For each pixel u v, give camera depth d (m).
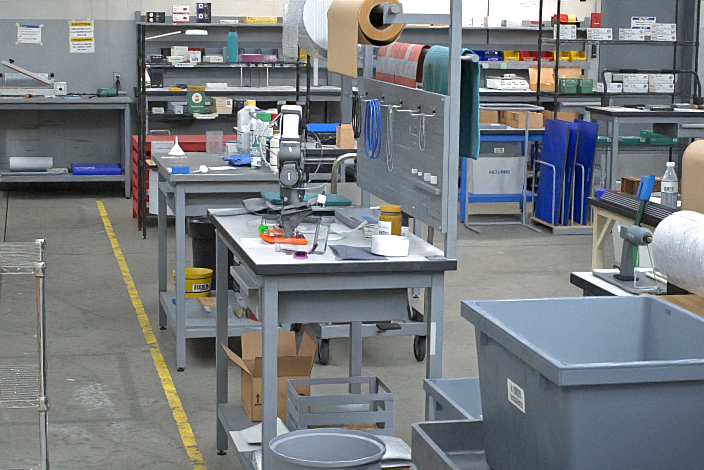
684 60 14.531
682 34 14.514
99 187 13.404
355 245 4.691
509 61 13.824
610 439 2.380
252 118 7.304
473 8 13.879
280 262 4.362
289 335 5.563
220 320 5.486
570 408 2.355
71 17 13.132
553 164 11.294
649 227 5.819
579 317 2.871
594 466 2.386
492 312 2.834
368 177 5.379
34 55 13.114
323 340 6.969
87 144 13.325
